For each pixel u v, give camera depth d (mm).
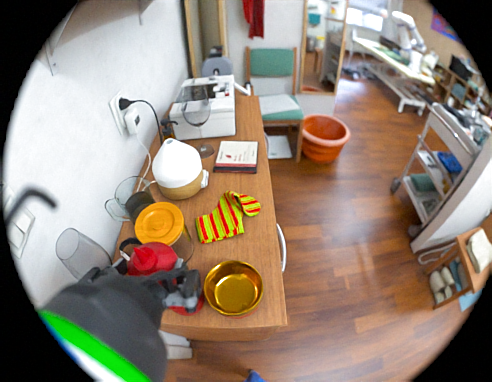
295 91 1780
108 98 476
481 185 731
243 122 831
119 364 63
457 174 1164
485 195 818
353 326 996
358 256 1299
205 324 376
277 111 1578
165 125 632
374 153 1980
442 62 2795
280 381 812
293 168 1839
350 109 2549
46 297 215
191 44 1124
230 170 647
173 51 975
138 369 73
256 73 1652
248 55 1569
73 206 350
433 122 1060
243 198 586
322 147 1681
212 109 678
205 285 376
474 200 836
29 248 206
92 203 422
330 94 1869
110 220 497
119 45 476
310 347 941
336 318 1043
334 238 1401
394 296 1080
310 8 1289
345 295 1134
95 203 435
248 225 536
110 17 385
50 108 264
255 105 920
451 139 913
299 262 1300
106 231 471
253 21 1372
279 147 1983
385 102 2790
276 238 511
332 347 926
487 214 1013
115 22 418
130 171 627
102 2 322
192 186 564
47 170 273
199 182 583
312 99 1941
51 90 256
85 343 59
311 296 1149
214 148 730
